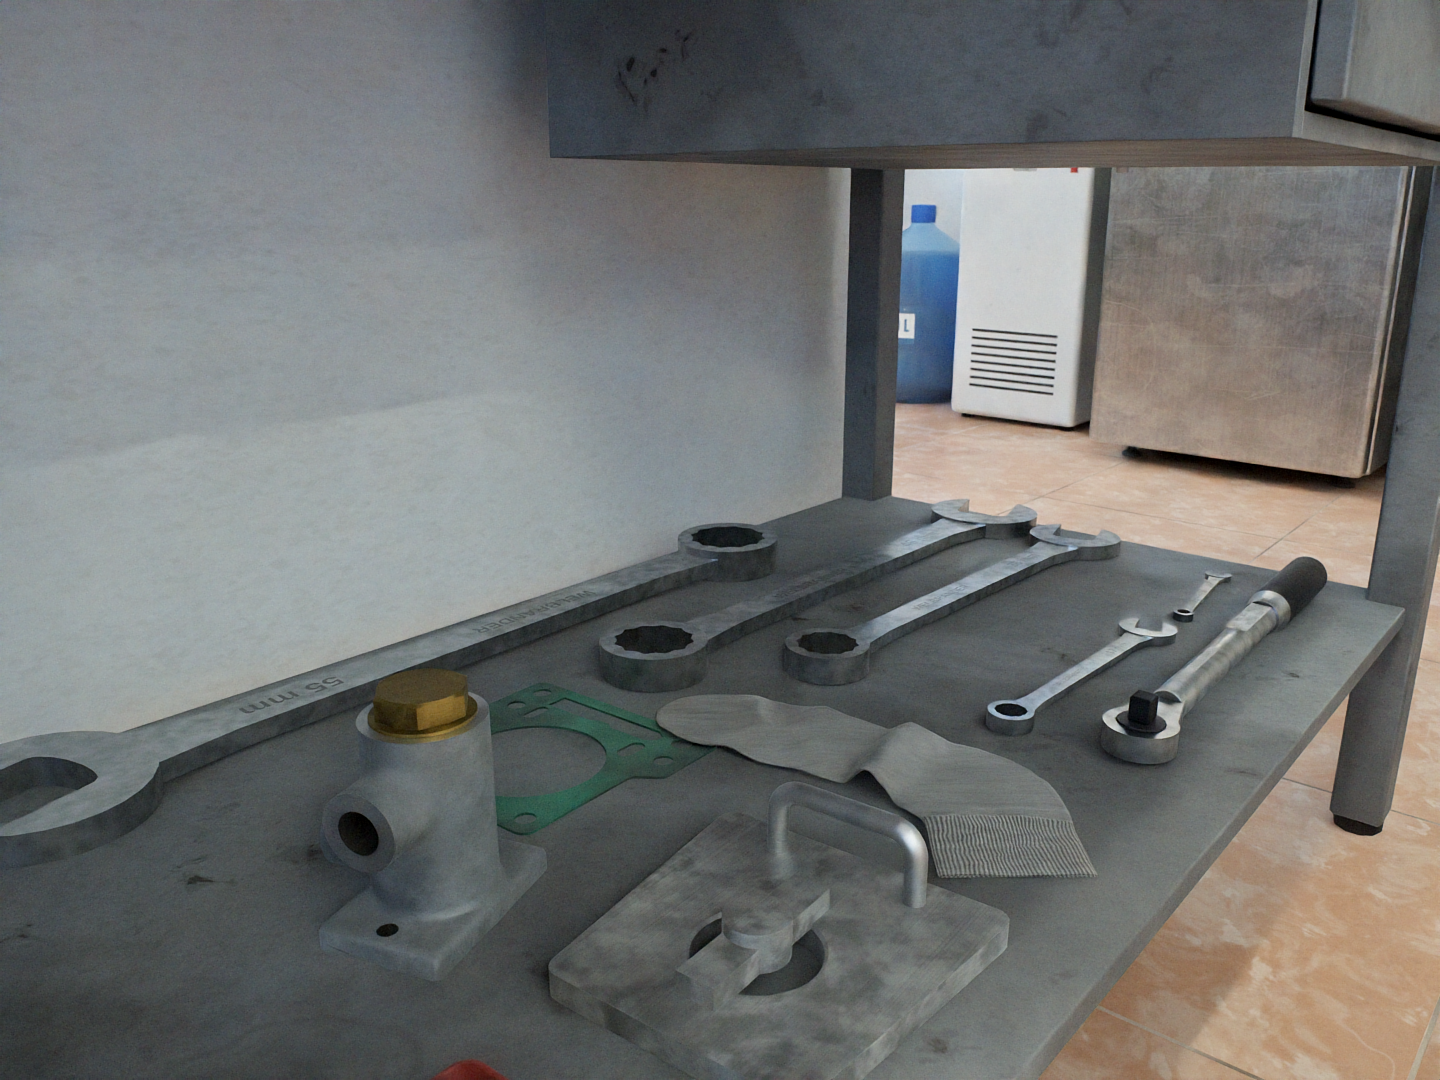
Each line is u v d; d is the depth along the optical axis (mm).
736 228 1051
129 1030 424
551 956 469
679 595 897
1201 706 701
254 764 627
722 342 1066
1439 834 932
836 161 840
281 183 718
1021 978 456
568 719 680
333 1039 421
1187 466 2229
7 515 633
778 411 1150
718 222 1032
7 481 630
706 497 1090
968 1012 437
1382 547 872
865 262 1119
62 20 607
